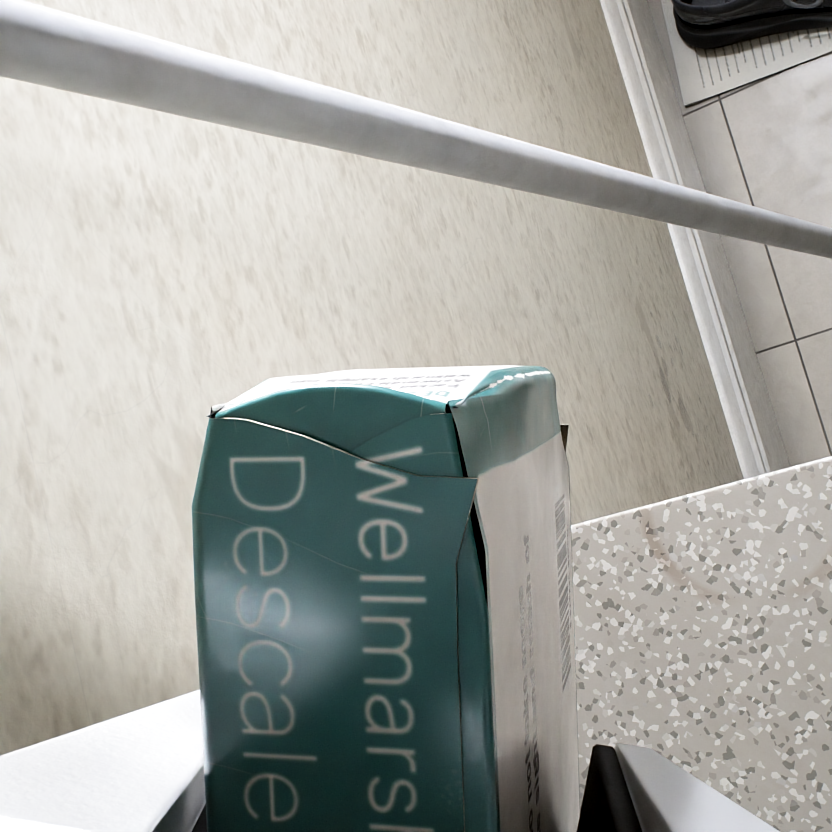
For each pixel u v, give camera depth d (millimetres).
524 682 74
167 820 62
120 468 387
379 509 63
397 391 64
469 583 63
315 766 65
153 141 458
